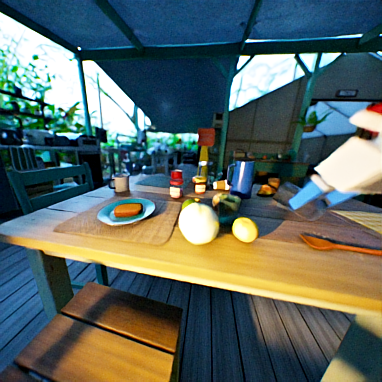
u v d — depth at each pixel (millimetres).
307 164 2068
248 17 1729
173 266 268
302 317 766
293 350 628
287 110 2505
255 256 301
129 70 3029
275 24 1822
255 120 2632
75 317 387
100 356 314
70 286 485
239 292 872
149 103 4345
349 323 743
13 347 588
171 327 372
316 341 667
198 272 262
